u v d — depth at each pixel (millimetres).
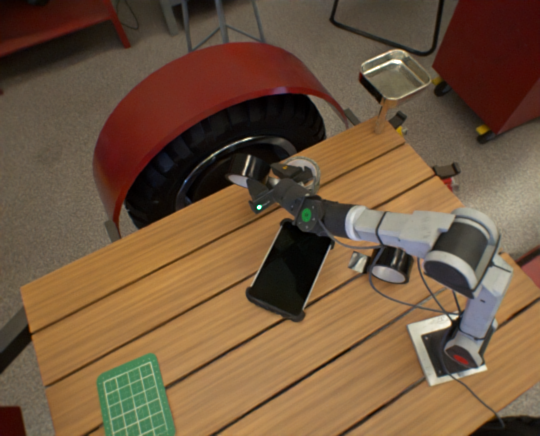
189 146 938
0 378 1293
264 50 993
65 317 856
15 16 1899
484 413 740
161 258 906
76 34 2125
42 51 2064
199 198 1156
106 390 771
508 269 487
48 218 1580
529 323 818
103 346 814
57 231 1550
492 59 1415
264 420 743
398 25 2105
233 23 2141
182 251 914
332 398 758
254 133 1029
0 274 1468
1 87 1942
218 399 762
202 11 2197
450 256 452
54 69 1997
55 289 875
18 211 1598
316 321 830
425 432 727
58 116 1842
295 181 770
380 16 2144
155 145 848
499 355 789
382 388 765
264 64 946
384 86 903
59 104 1879
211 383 776
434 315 830
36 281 885
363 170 1011
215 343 813
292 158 968
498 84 1435
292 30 2102
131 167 878
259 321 833
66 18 1885
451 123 1772
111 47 2068
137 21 2053
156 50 2049
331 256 900
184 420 745
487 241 475
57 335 827
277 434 731
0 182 1669
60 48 2073
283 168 808
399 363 786
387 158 1028
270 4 2214
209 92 863
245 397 762
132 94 919
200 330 826
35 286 880
